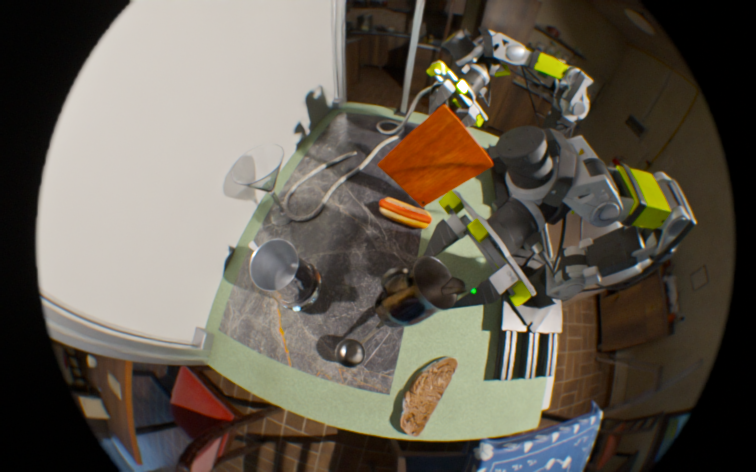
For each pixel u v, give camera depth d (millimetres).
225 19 119
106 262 81
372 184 533
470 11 1263
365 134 641
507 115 2071
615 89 965
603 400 792
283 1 194
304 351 335
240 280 382
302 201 491
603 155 1600
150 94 87
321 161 564
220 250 363
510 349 335
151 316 169
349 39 1762
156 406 511
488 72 269
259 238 434
